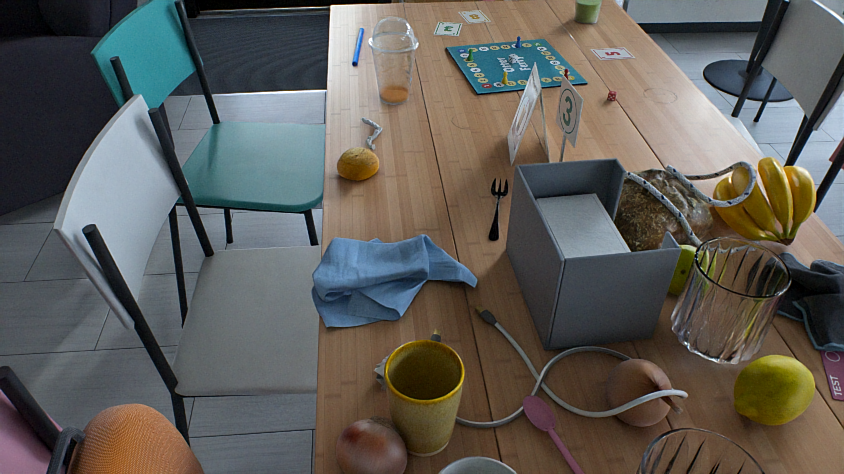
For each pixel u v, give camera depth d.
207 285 1.327
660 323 0.861
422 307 0.882
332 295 0.885
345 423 0.737
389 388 0.644
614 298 0.780
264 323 1.246
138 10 1.532
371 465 0.632
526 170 0.885
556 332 0.803
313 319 1.255
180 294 1.765
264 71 3.176
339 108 1.319
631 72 1.464
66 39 2.078
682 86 1.412
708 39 3.542
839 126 2.801
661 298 0.793
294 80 3.099
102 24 2.173
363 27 1.660
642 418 0.703
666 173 1.007
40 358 1.759
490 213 1.047
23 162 2.133
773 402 0.695
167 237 2.172
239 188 1.596
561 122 1.009
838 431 0.729
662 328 0.854
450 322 0.860
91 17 2.139
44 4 2.316
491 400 0.763
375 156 1.130
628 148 1.207
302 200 1.558
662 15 3.482
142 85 1.517
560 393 0.771
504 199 1.077
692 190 0.966
